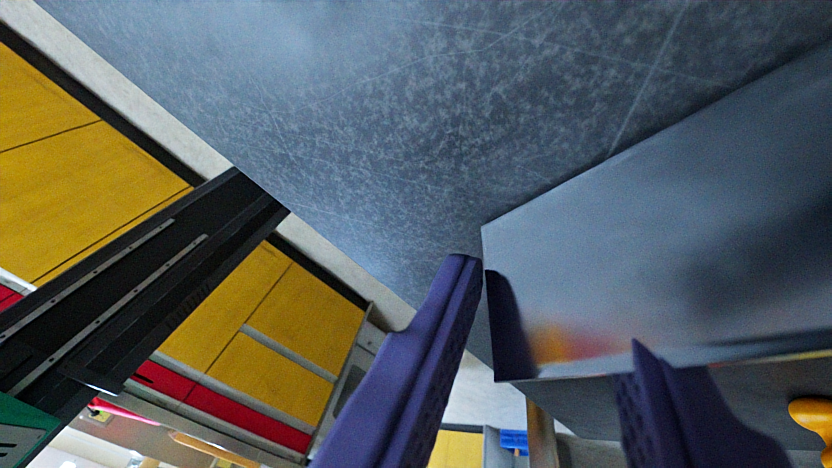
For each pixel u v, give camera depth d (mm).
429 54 70
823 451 107
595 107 68
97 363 352
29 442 256
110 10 84
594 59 61
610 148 73
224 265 532
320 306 1440
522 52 64
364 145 93
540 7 58
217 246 520
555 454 355
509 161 83
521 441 3017
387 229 119
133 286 422
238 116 99
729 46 53
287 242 1521
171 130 1174
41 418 261
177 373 979
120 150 1098
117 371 375
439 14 63
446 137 84
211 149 1187
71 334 356
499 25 62
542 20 59
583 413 197
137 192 1081
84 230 922
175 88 98
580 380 164
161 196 1136
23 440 249
